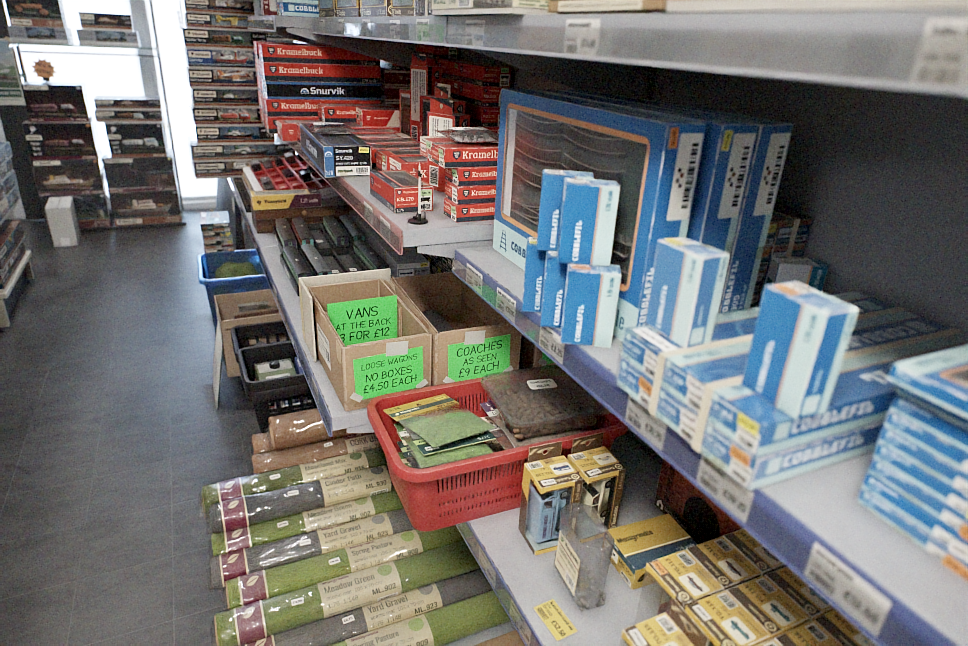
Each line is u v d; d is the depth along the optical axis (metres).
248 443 2.219
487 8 0.764
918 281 0.723
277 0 1.755
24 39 3.844
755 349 0.521
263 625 1.278
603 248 0.716
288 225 1.945
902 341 0.641
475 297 1.373
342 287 1.326
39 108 3.998
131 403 2.412
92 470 2.046
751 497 0.524
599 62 1.028
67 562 1.697
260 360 2.078
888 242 0.749
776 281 0.778
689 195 0.685
